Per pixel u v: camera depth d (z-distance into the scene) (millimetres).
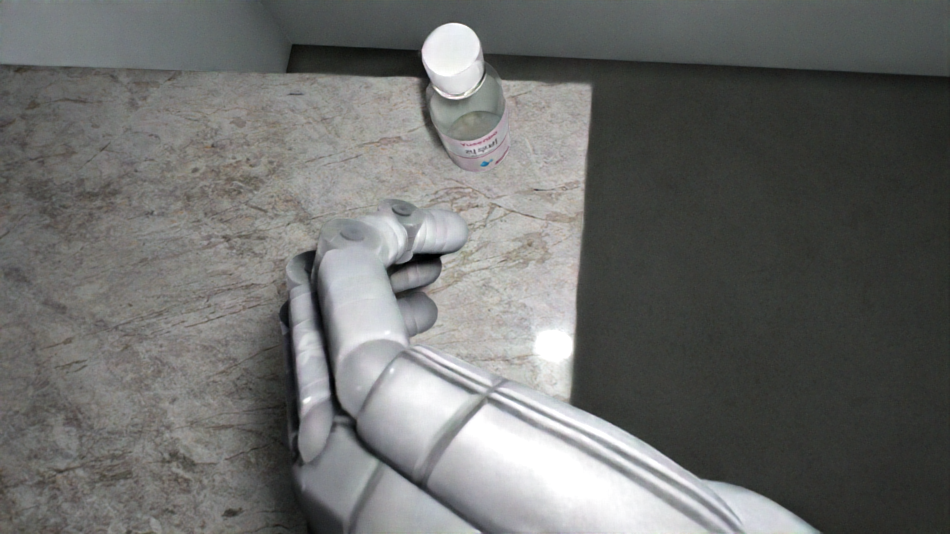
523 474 63
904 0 874
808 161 1052
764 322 999
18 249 371
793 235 1026
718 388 985
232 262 347
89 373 343
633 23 1026
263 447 318
